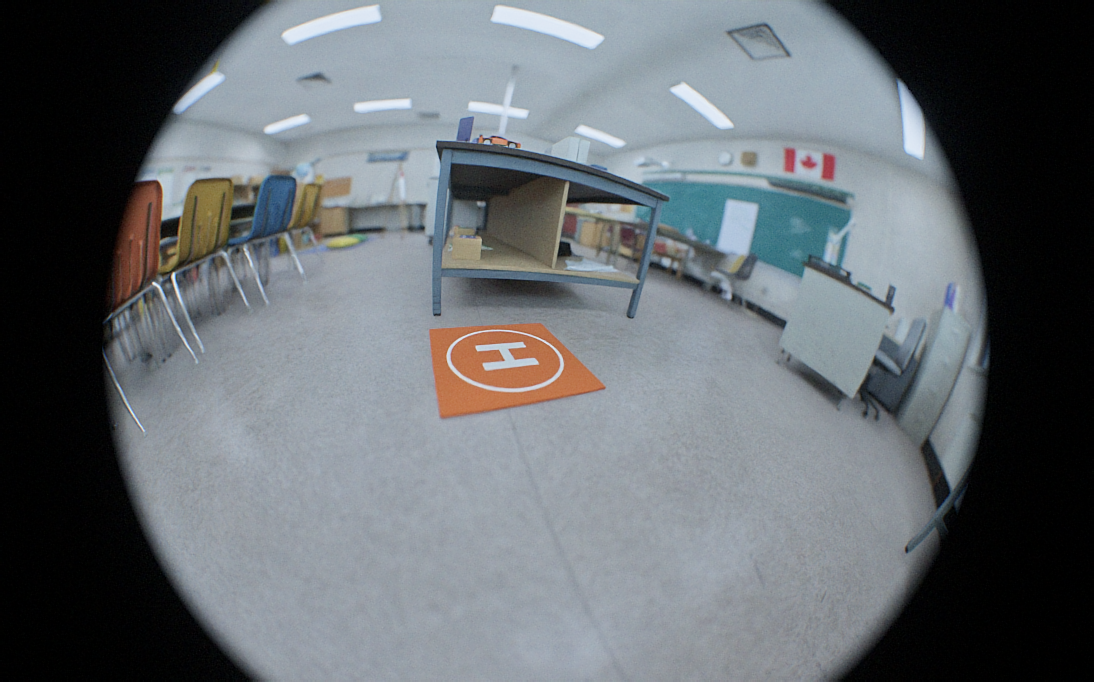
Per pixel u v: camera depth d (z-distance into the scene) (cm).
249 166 185.4
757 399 85.1
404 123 404.7
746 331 189.2
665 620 21.3
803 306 108.5
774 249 255.5
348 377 60.9
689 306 222.1
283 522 21.1
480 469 46.5
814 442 59.7
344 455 39.6
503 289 161.0
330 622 11.6
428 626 18.1
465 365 76.7
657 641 18.0
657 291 254.6
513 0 80.4
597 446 56.9
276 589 10.1
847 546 18.3
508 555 31.8
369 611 16.6
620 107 303.3
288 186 84.0
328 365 62.9
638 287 139.2
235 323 66.0
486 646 17.4
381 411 53.6
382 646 12.4
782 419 73.1
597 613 23.7
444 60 183.4
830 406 86.6
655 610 23.3
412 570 25.4
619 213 603.0
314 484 31.0
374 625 14.9
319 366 61.2
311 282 132.7
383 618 16.6
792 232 220.9
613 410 69.9
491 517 37.6
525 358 86.3
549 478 47.3
